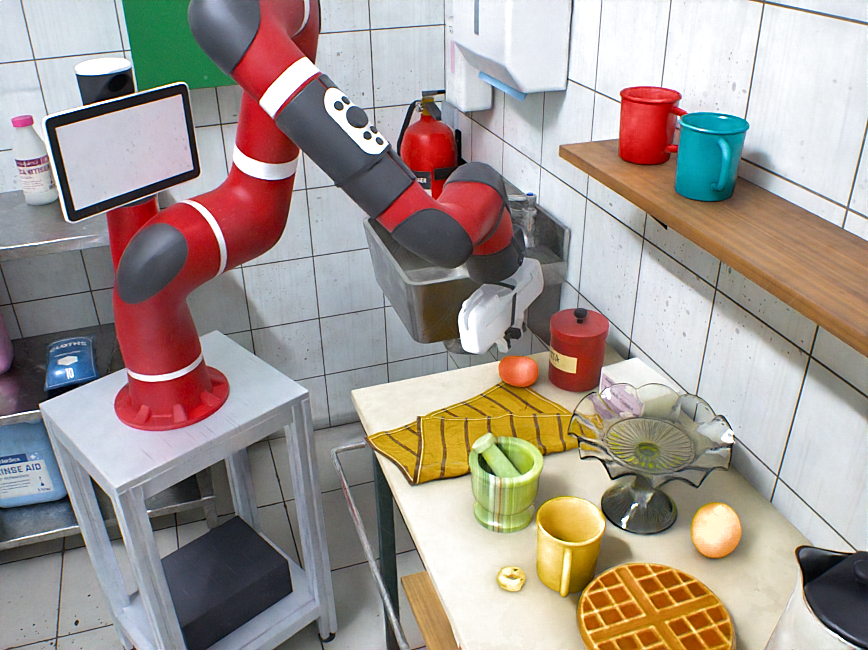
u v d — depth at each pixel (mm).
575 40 1411
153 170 1254
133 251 1218
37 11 1717
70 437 1362
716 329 1171
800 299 754
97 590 1954
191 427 1384
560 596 969
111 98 1168
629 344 1427
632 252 1360
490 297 1230
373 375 2493
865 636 645
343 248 2249
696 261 1188
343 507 2212
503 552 1035
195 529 2141
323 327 2351
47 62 1774
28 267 1983
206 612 1586
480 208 1102
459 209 1074
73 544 2093
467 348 1239
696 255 1186
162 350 1335
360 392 1360
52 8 1724
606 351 1464
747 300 1090
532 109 1633
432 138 1992
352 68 2012
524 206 1619
